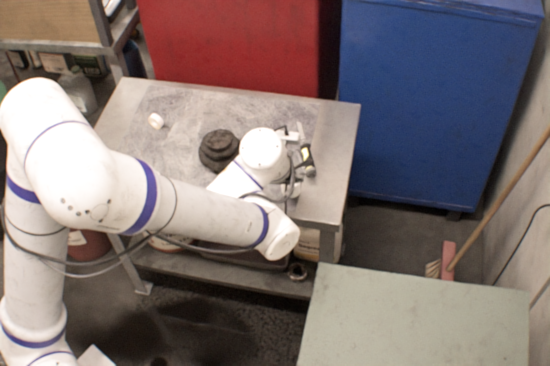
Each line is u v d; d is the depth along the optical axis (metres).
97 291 2.528
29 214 0.924
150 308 2.470
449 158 2.310
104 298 2.505
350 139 1.865
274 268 2.240
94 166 0.790
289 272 2.216
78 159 0.784
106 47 2.201
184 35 2.097
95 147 0.816
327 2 2.124
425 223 2.684
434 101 2.085
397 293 1.452
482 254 2.559
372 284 1.472
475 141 2.197
